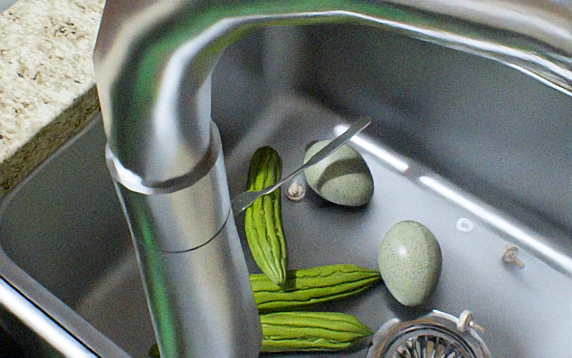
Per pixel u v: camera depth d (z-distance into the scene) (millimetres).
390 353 758
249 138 886
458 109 771
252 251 750
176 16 141
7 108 619
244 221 830
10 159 597
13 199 620
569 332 756
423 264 743
